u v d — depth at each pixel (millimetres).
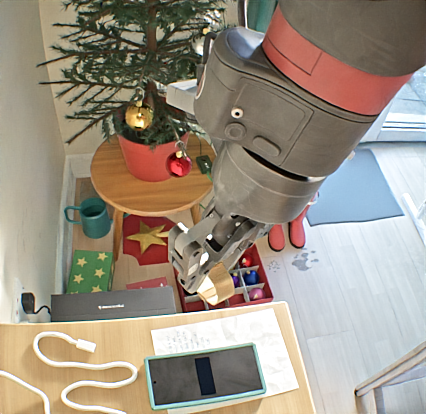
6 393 437
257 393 475
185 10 656
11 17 792
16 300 793
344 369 1245
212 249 314
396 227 1664
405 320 1377
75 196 1605
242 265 1423
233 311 561
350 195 1754
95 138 1550
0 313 700
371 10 151
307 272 1483
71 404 442
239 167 249
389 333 1340
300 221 1557
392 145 2022
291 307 1385
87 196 1611
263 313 562
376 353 1287
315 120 203
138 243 1483
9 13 771
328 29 165
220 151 270
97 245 1469
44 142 1217
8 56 813
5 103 818
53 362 476
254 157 240
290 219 275
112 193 1122
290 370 510
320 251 1549
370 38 160
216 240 307
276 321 556
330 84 186
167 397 462
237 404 475
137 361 500
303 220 1639
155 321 539
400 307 1412
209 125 224
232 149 251
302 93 196
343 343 1308
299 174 232
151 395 461
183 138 1055
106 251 1457
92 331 518
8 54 811
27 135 1015
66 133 1499
